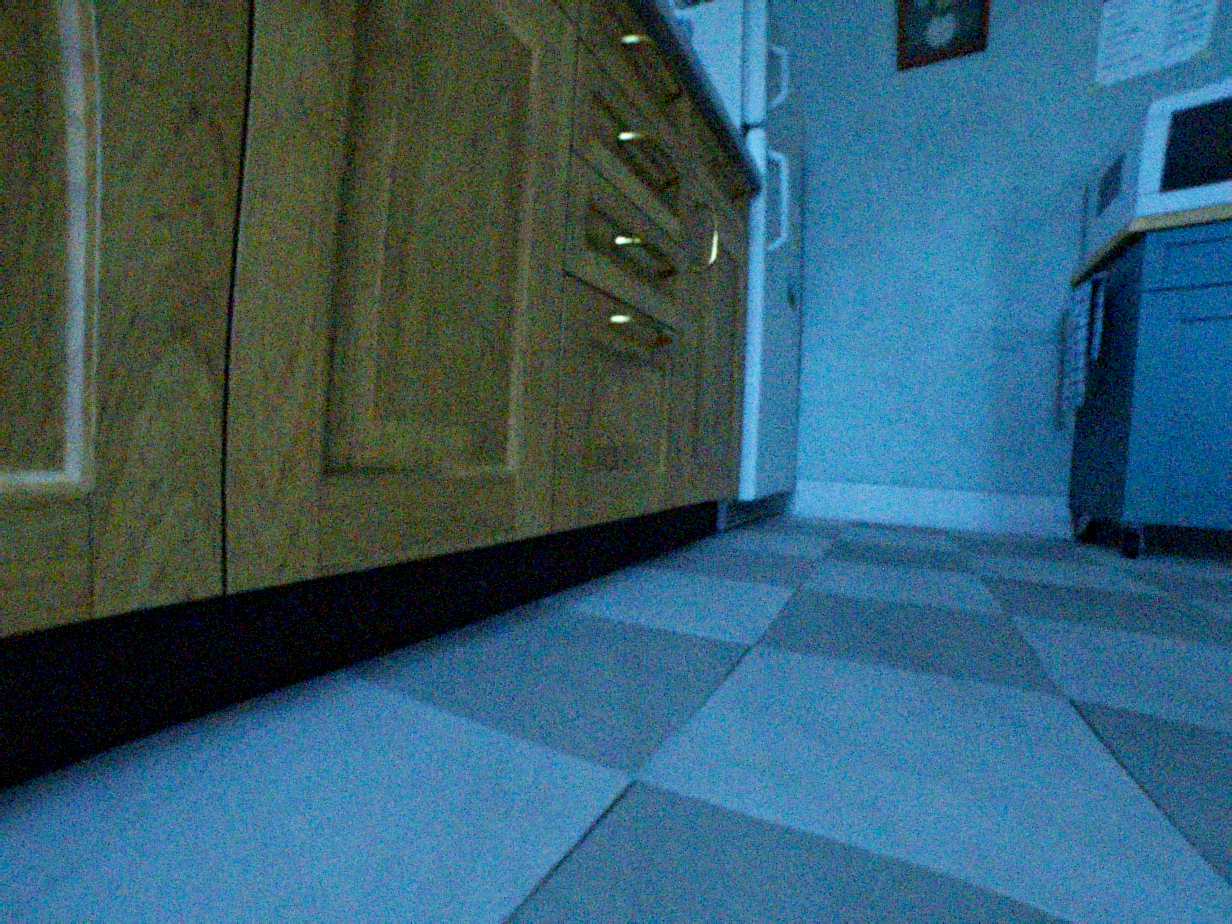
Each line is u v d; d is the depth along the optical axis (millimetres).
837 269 1878
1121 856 279
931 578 973
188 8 288
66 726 305
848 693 484
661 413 950
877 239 1810
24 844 254
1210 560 1265
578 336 689
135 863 243
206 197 303
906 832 291
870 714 441
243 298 329
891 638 638
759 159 1361
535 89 579
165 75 280
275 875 240
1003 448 1642
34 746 294
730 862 269
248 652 403
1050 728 412
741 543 1311
